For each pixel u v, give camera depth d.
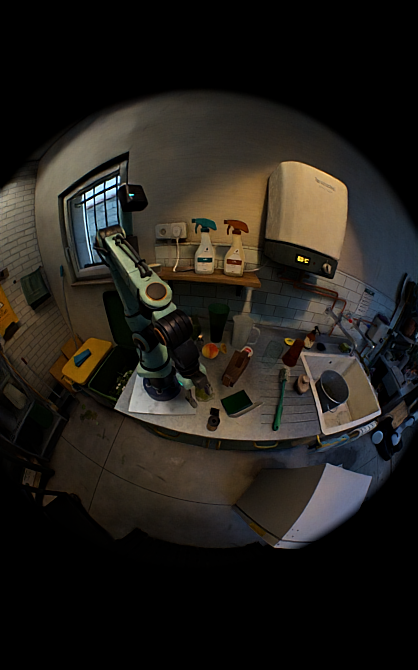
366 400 0.424
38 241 0.676
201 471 0.820
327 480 0.181
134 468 0.782
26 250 0.577
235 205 0.497
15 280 0.550
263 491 0.457
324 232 0.295
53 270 0.891
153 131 0.212
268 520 0.174
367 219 0.239
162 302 0.188
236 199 0.477
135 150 0.304
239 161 0.336
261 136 0.189
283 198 0.299
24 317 0.750
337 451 0.647
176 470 0.821
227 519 0.405
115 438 0.986
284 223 0.351
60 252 0.762
